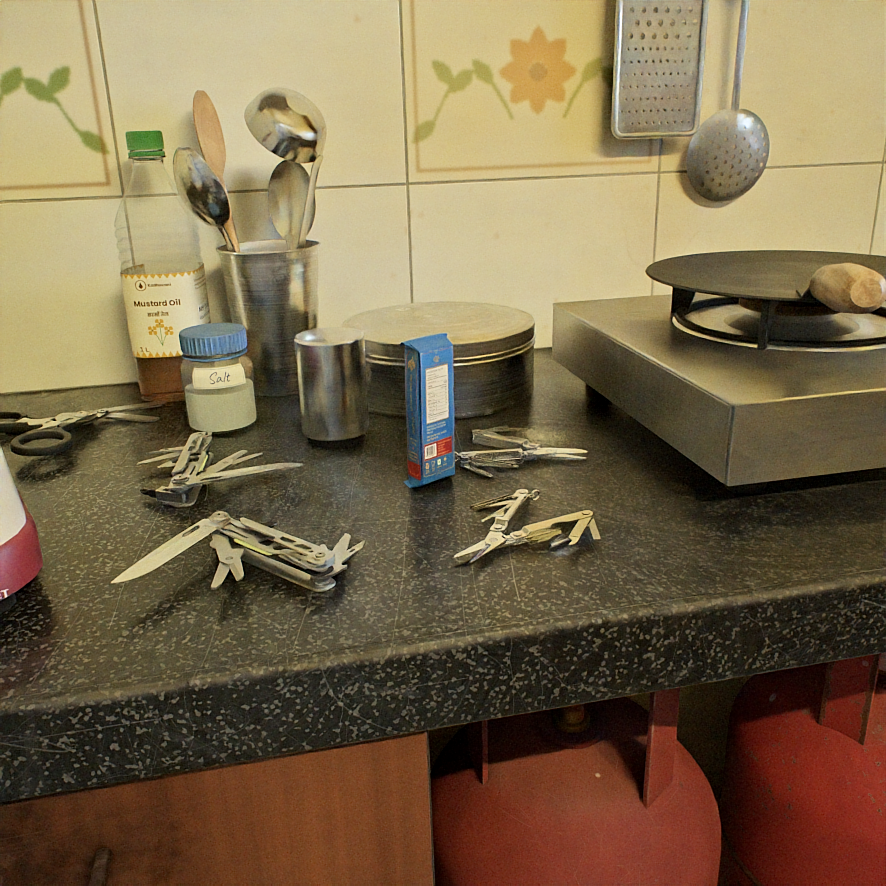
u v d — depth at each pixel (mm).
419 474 643
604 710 906
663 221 1020
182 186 771
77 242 889
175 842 474
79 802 452
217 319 946
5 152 848
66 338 919
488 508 615
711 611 482
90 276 903
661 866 789
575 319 833
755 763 947
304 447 743
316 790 482
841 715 886
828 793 878
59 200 874
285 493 651
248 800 475
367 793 491
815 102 1010
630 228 1014
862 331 736
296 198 901
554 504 618
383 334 802
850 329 739
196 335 756
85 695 419
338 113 902
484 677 464
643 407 701
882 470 659
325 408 721
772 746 937
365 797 491
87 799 452
